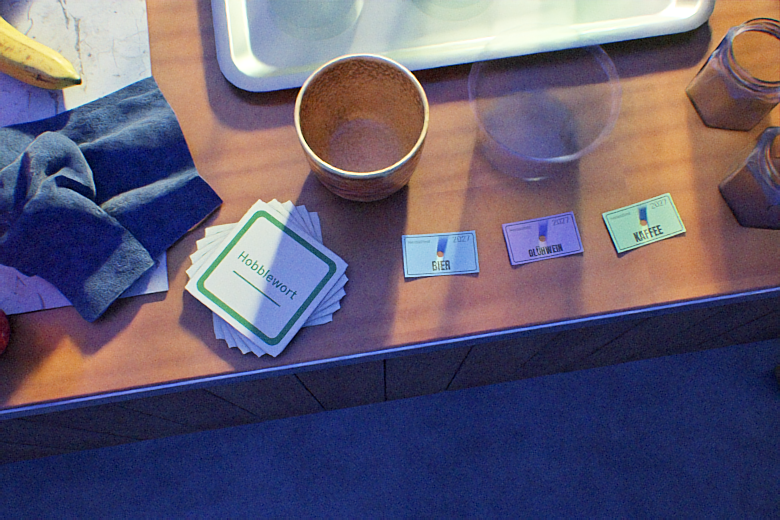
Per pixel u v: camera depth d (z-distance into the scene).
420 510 1.473
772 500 1.480
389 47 0.677
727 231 0.631
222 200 0.632
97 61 0.670
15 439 1.157
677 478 1.491
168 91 0.665
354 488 1.484
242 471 1.492
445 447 1.506
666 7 0.689
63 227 0.586
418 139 0.613
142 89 0.657
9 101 0.659
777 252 0.627
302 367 0.607
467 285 0.618
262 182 0.642
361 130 0.649
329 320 0.608
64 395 0.593
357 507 1.474
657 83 0.669
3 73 0.666
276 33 0.681
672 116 0.660
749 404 1.531
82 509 1.472
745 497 1.481
